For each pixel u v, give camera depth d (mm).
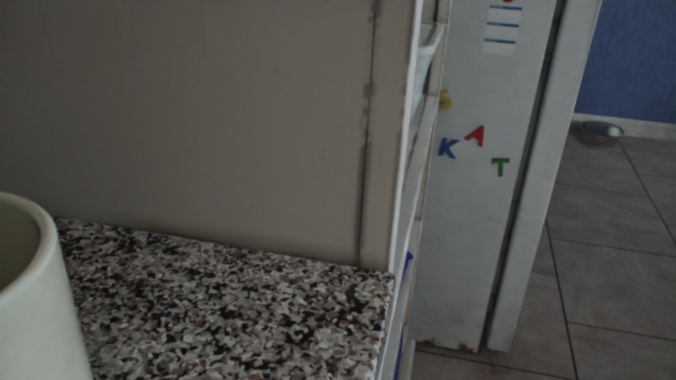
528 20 1045
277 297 308
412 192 647
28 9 306
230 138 316
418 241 1107
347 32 272
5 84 334
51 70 322
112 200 359
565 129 1127
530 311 1658
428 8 900
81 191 361
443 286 1385
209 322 288
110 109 325
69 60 316
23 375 146
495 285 1372
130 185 349
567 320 1628
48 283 152
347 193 316
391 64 274
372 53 275
